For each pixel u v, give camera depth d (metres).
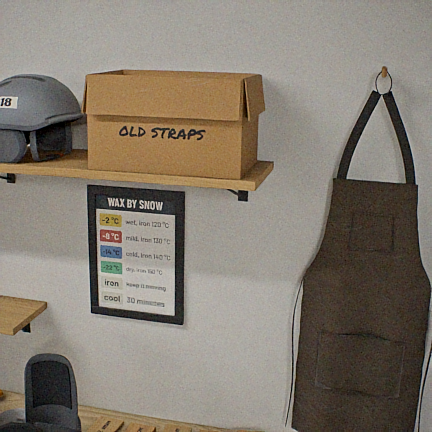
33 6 1.620
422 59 1.439
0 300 1.801
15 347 1.873
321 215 1.577
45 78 1.504
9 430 1.224
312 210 1.579
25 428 1.222
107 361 1.810
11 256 1.803
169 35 1.559
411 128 1.481
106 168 1.423
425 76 1.447
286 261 1.624
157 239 1.681
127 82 1.362
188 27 1.544
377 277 1.525
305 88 1.516
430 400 1.621
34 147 1.479
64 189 1.717
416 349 1.541
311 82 1.509
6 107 1.457
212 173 1.376
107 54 1.605
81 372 1.839
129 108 1.367
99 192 1.681
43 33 1.630
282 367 1.693
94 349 1.811
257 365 1.708
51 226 1.751
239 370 1.723
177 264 1.678
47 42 1.633
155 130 1.380
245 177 1.387
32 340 1.853
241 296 1.672
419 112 1.468
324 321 1.571
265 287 1.652
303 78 1.511
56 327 1.823
